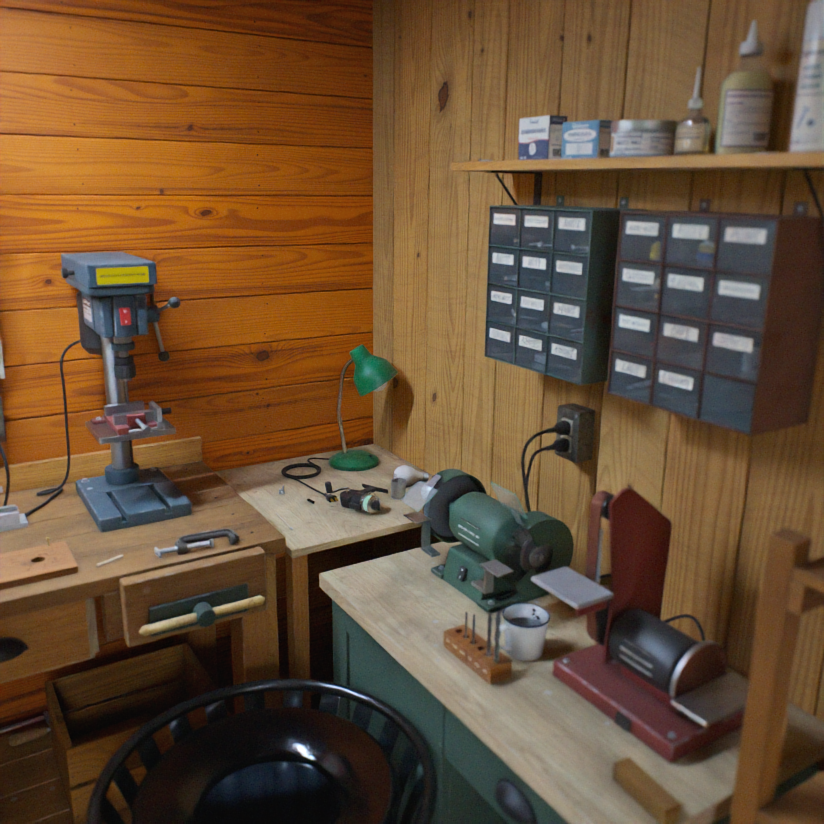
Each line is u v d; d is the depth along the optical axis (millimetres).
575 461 1759
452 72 2034
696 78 1434
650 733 1298
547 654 1566
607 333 1577
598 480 1775
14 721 2233
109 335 1815
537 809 1299
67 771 1821
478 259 2041
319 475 2339
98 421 1922
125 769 1524
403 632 1637
